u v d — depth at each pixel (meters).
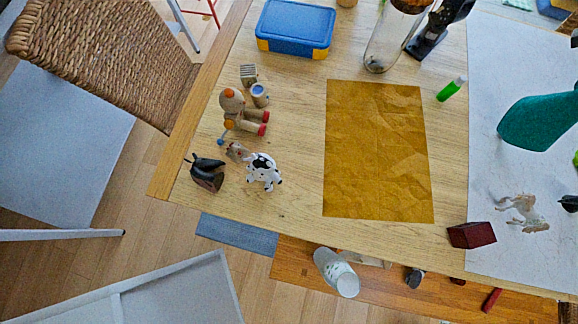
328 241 0.460
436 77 0.576
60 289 1.086
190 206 0.481
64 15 0.475
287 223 0.470
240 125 0.498
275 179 0.451
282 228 0.467
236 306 1.052
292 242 0.730
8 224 1.180
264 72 0.580
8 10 0.516
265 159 0.407
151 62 0.733
